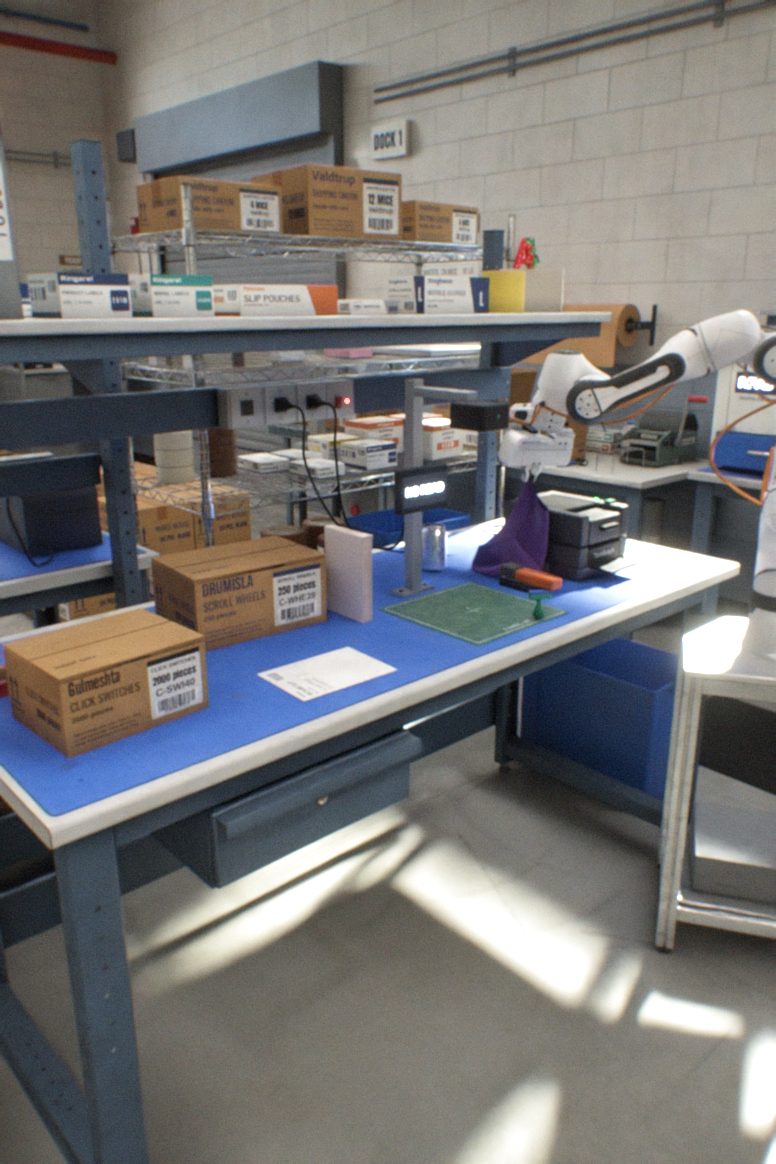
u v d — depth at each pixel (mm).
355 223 2544
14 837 2238
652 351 4513
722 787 2918
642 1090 1794
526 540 2191
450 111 5160
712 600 2329
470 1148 1672
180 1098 1779
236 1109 1754
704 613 2314
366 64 5578
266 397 2031
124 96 7800
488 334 2149
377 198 2568
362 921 2289
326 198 2470
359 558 1848
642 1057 1873
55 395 7813
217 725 1426
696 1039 1918
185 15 6890
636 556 2370
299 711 1475
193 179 2238
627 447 4168
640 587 2115
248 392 1996
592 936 2232
